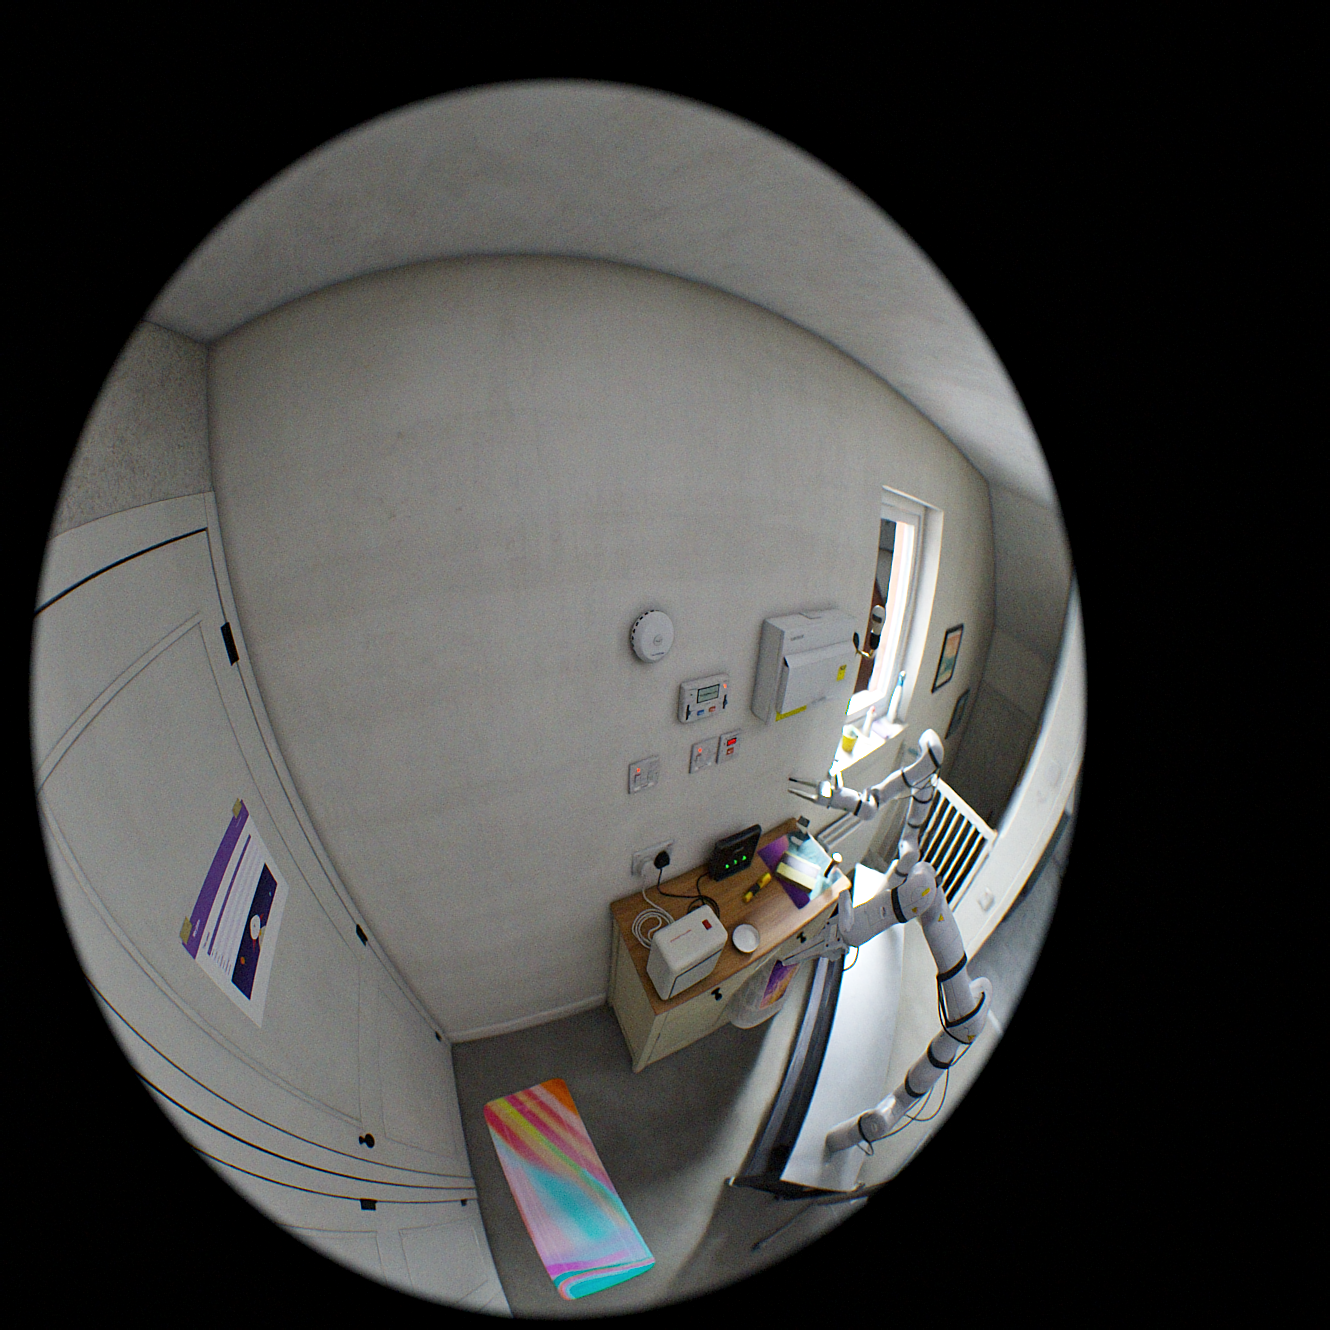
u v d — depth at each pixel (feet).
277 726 2.266
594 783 3.243
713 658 3.081
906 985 3.817
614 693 2.938
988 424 1.547
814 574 3.062
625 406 2.102
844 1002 2.871
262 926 1.586
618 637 2.757
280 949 1.692
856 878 4.191
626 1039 4.446
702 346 2.006
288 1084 1.159
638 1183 2.803
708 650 3.033
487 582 2.349
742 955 3.239
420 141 0.459
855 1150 1.381
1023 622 4.694
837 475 2.697
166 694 1.141
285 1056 1.278
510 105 0.360
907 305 0.910
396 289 1.425
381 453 1.847
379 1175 1.399
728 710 3.373
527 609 2.492
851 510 2.899
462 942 3.690
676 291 1.791
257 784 1.925
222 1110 0.600
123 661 0.827
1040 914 2.438
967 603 4.766
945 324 0.774
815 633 2.958
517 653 2.595
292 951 1.820
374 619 2.226
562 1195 2.746
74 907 0.314
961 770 8.191
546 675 2.720
